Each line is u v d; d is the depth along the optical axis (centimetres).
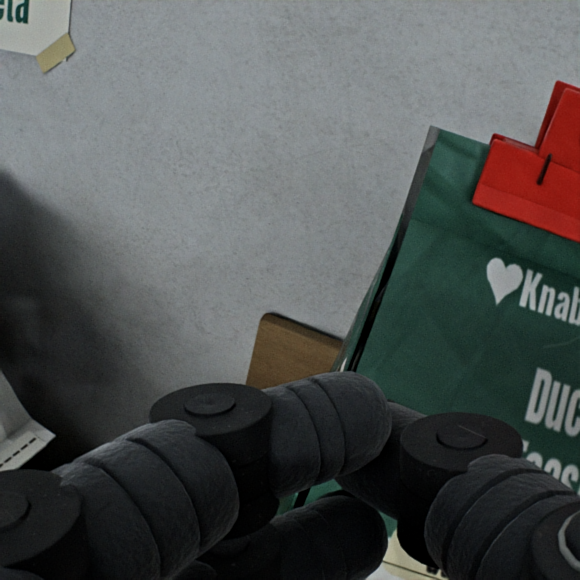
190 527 7.6
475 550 8.2
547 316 24.0
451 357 23.6
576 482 21.4
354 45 39.8
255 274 52.0
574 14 33.2
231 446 8.7
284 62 42.3
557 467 21.6
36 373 72.2
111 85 48.6
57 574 5.8
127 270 57.6
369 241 46.5
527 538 7.5
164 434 8.4
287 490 9.6
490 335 23.9
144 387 64.7
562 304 24.2
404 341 24.1
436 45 37.7
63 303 63.7
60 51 48.6
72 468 7.4
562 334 23.6
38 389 73.7
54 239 59.7
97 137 51.7
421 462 9.9
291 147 45.3
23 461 41.1
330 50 40.6
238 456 8.8
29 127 54.2
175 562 7.4
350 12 38.8
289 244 49.3
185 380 61.6
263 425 9.1
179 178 50.4
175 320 58.1
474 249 25.5
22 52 50.3
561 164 22.3
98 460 7.6
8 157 57.1
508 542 7.7
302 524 10.9
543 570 6.5
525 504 8.2
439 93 39.2
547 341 23.6
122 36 46.0
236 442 8.7
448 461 9.7
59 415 74.5
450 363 23.5
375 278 26.6
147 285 57.4
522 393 22.8
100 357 65.3
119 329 61.9
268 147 46.0
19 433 43.4
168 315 58.2
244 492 9.0
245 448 8.8
